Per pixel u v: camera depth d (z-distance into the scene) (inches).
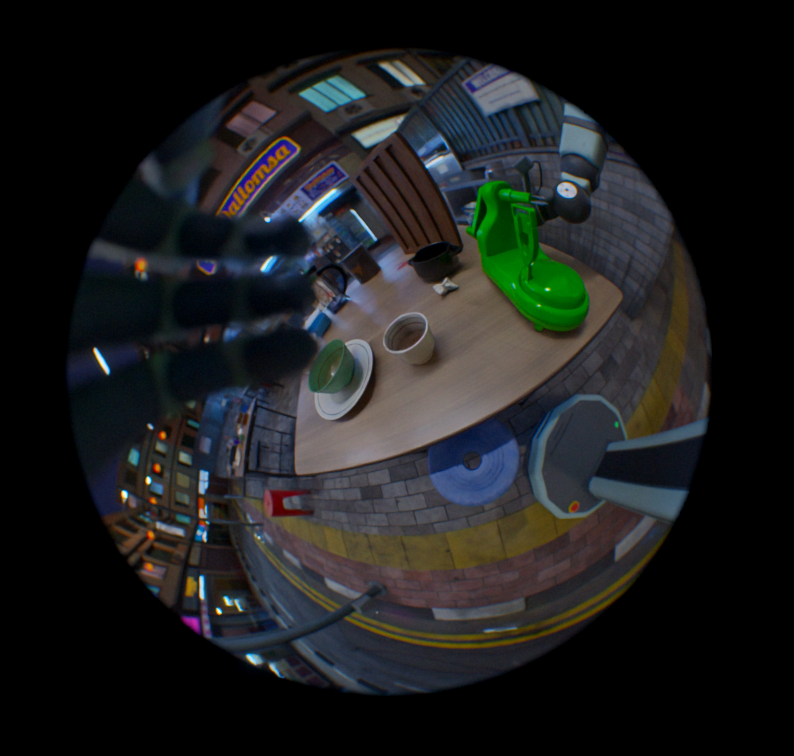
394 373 9.43
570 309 3.11
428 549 18.88
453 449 14.98
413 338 9.08
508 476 10.07
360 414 9.54
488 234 5.06
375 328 12.97
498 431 12.88
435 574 13.66
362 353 11.46
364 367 10.77
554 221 14.09
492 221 4.38
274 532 45.83
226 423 140.94
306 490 45.39
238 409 169.85
